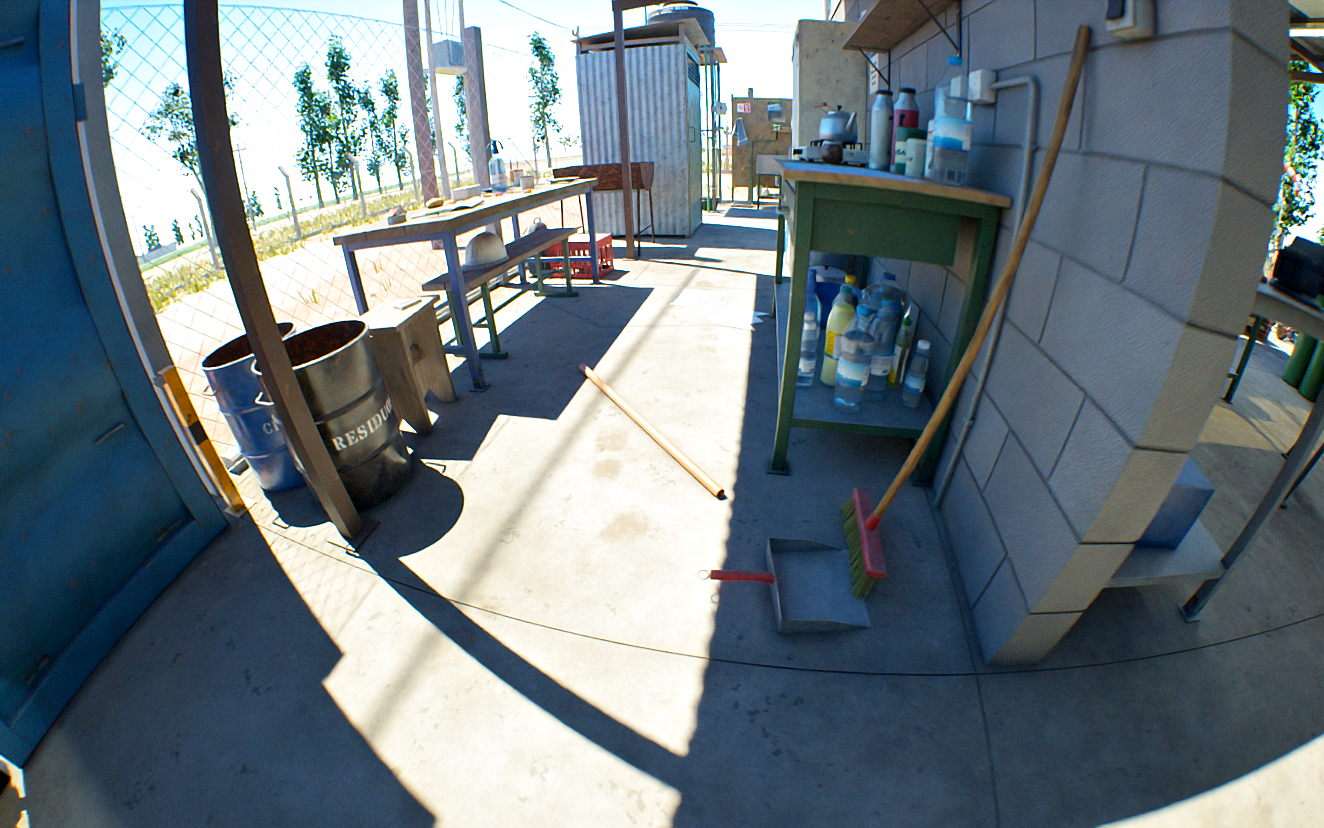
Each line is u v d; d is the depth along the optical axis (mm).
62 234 559
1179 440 420
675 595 1041
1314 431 336
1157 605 737
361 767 646
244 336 1375
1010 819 476
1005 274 685
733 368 2026
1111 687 616
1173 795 343
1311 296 327
